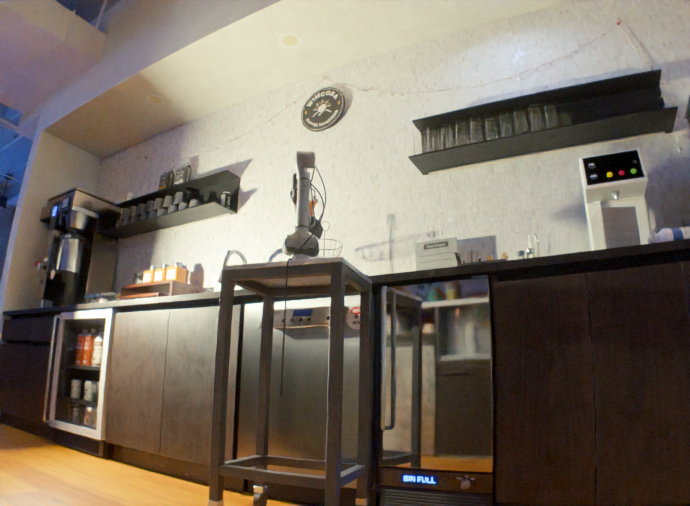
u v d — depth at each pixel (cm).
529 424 133.7
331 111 288.0
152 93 326.4
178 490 178.5
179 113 353.7
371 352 167.1
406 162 255.2
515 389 138.8
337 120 284.8
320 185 280.7
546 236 207.6
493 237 220.5
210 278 307.1
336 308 137.3
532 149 214.5
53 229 339.6
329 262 142.2
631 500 112.8
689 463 107.5
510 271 150.7
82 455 230.2
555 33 228.4
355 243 258.3
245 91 327.0
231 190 317.5
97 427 230.3
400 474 150.0
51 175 375.2
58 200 353.1
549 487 125.5
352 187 268.8
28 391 280.7
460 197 234.3
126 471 204.4
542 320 140.0
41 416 265.6
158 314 228.3
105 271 354.5
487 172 230.1
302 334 182.9
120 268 362.8
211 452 138.6
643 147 193.1
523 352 140.5
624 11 210.8
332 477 124.0
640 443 116.1
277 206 293.5
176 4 303.1
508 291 147.9
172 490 177.3
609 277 132.6
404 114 263.9
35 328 293.0
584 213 201.0
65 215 340.0
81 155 404.2
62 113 353.5
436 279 163.4
